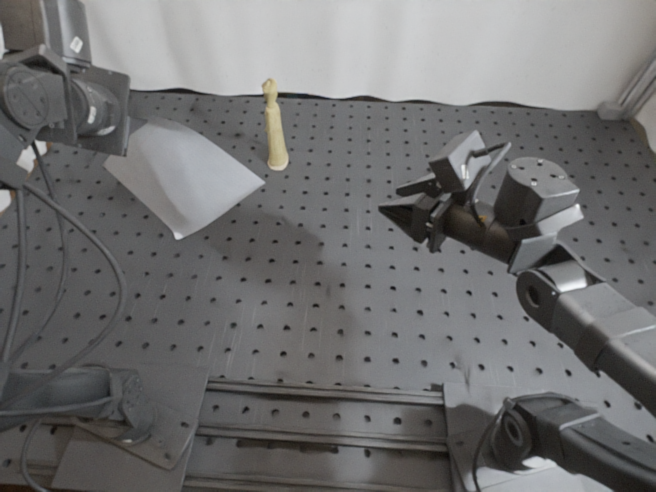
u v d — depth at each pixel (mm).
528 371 689
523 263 459
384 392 647
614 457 370
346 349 710
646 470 340
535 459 528
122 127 495
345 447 618
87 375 445
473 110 1123
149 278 794
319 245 857
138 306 758
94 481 567
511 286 787
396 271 807
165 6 985
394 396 644
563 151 1022
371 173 972
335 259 823
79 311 751
